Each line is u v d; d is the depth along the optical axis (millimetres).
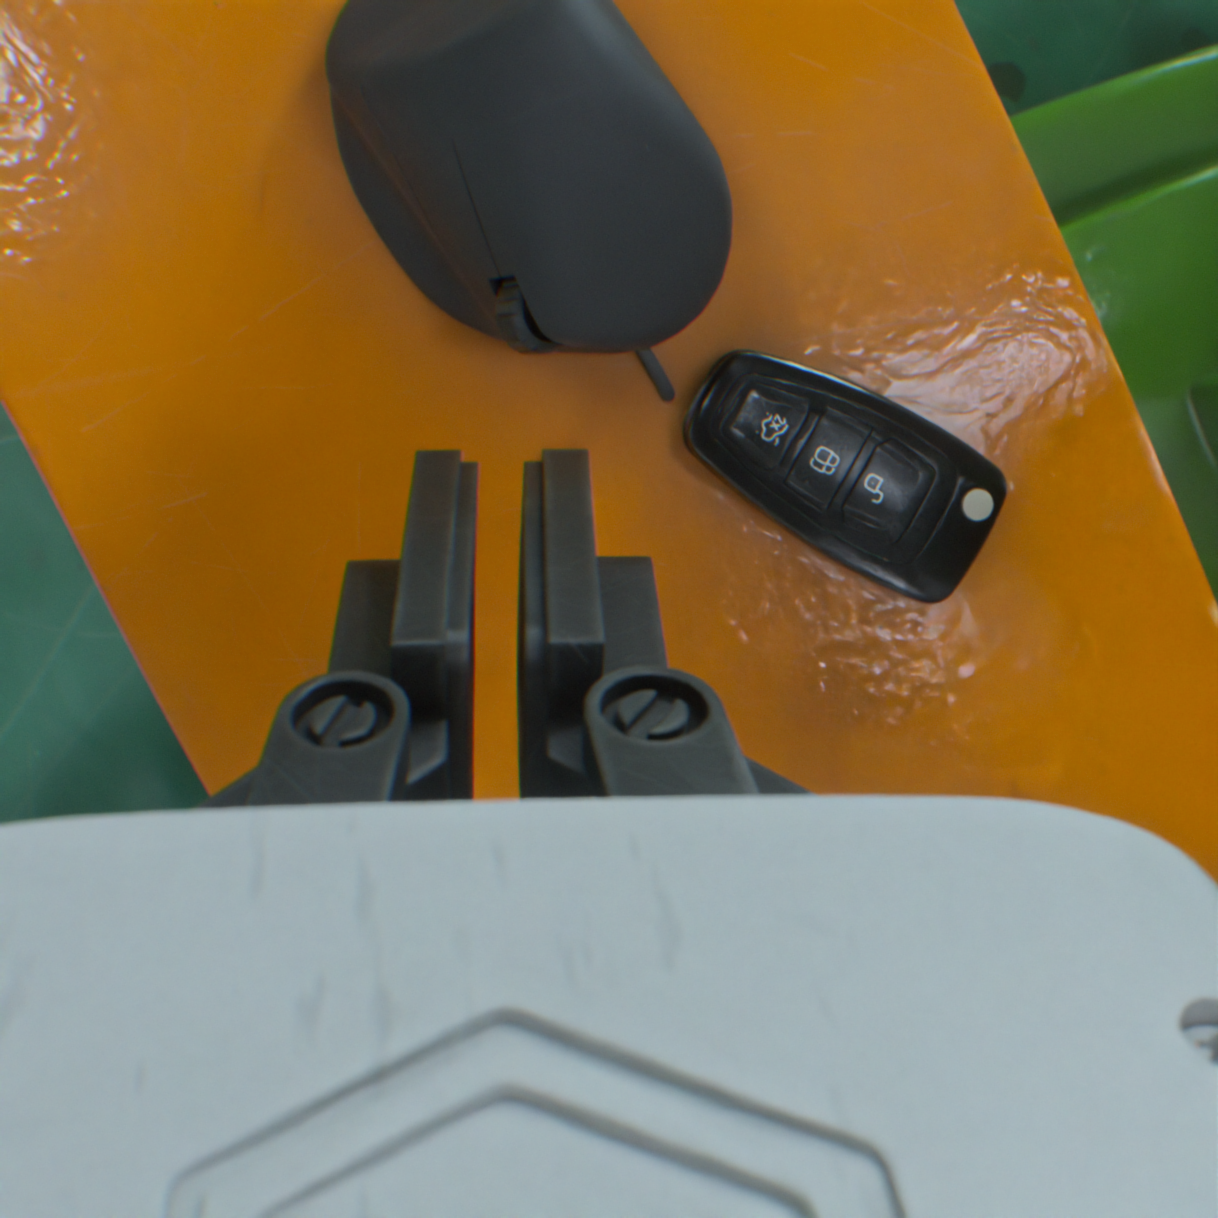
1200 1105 81
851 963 82
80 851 73
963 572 342
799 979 80
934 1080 77
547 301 258
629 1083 71
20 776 938
